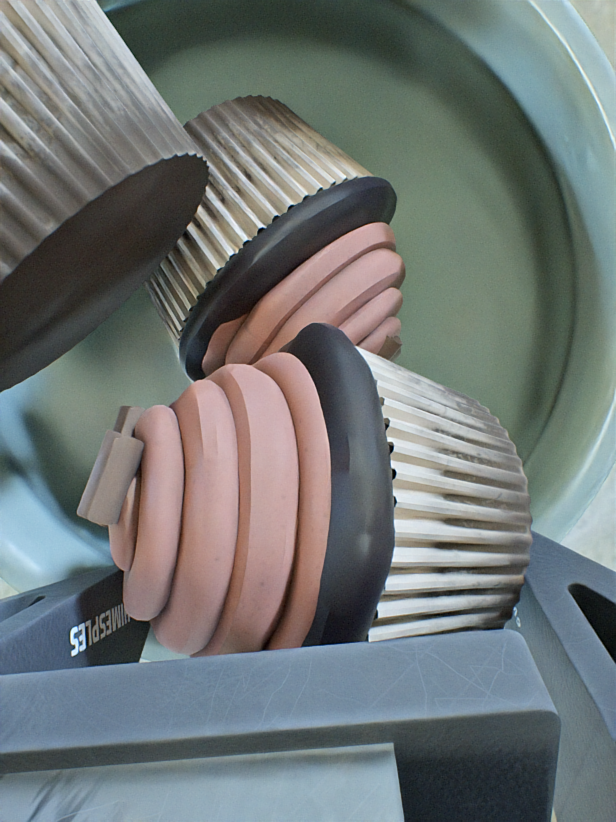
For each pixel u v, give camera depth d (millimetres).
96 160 63
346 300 106
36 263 63
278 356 88
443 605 75
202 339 109
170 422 77
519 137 128
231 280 100
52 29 63
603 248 104
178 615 72
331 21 131
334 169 107
